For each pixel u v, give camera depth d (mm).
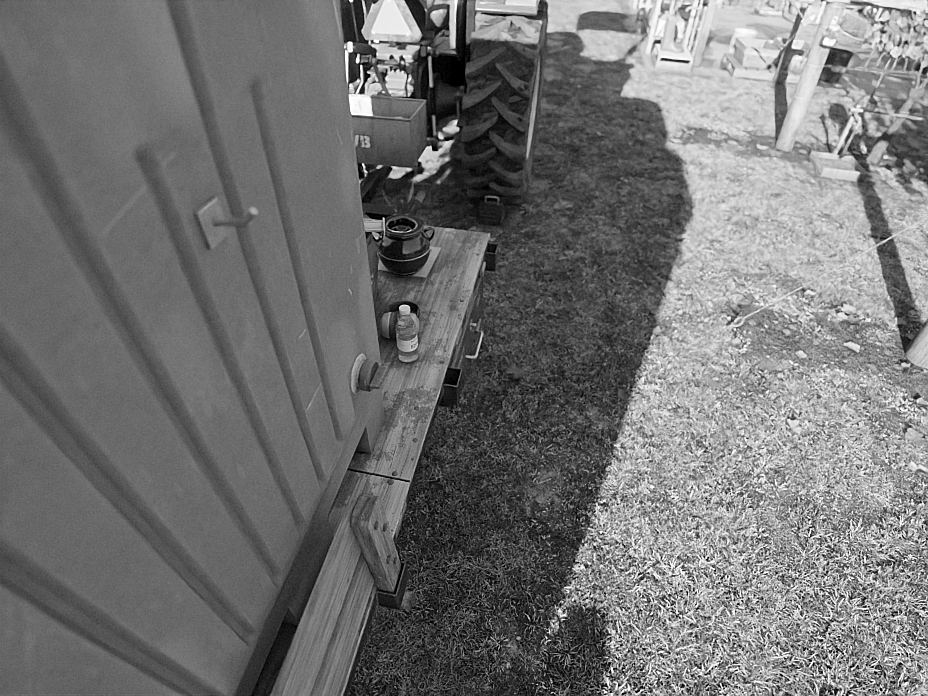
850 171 3921
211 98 484
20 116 312
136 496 475
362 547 943
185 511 550
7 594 347
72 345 376
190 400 531
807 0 5260
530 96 2677
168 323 479
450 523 1792
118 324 433
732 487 1913
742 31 6554
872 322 2629
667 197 3630
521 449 2014
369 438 1257
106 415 420
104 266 398
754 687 1408
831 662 1462
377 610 1570
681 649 1495
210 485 612
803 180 3926
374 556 962
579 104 5051
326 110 727
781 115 4995
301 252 727
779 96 5504
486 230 3251
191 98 457
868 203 3656
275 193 651
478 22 2723
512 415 2138
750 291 2815
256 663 803
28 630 368
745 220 3412
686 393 2260
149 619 512
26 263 329
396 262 1792
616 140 4395
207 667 640
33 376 353
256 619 765
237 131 533
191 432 553
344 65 758
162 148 433
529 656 1481
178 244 489
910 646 1484
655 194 3661
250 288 612
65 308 365
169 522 525
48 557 379
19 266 324
